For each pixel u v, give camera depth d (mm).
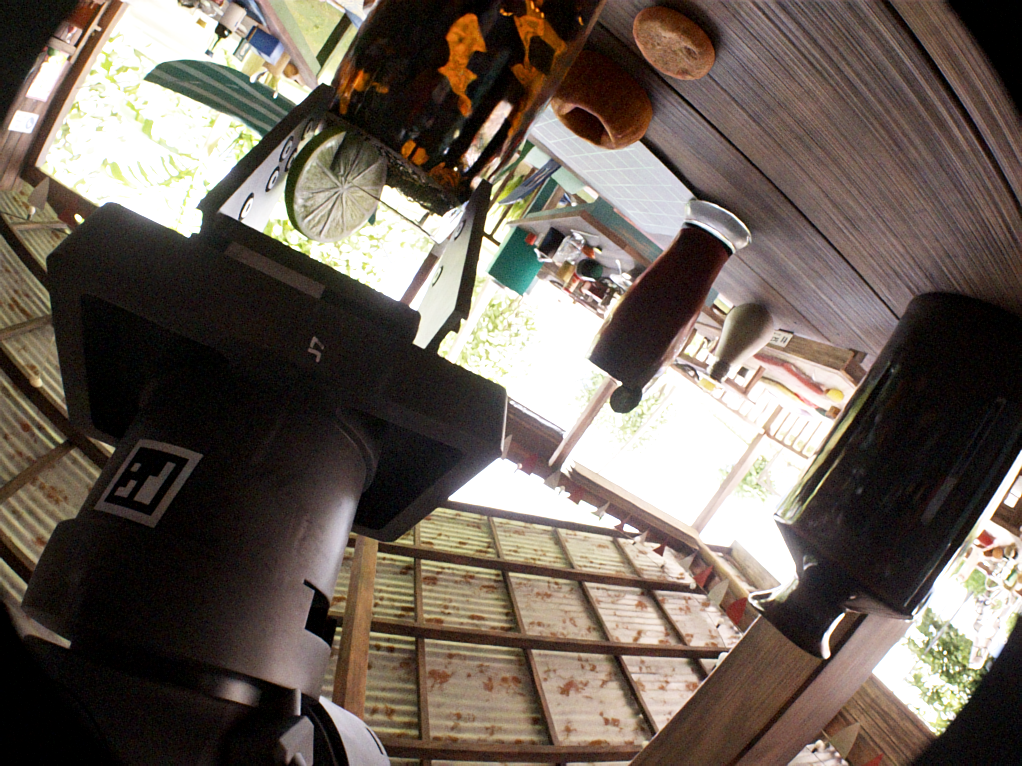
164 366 102
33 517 1852
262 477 90
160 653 69
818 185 291
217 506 83
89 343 98
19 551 1555
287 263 111
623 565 4723
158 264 88
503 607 3631
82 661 60
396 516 142
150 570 70
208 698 67
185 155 5045
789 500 330
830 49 190
